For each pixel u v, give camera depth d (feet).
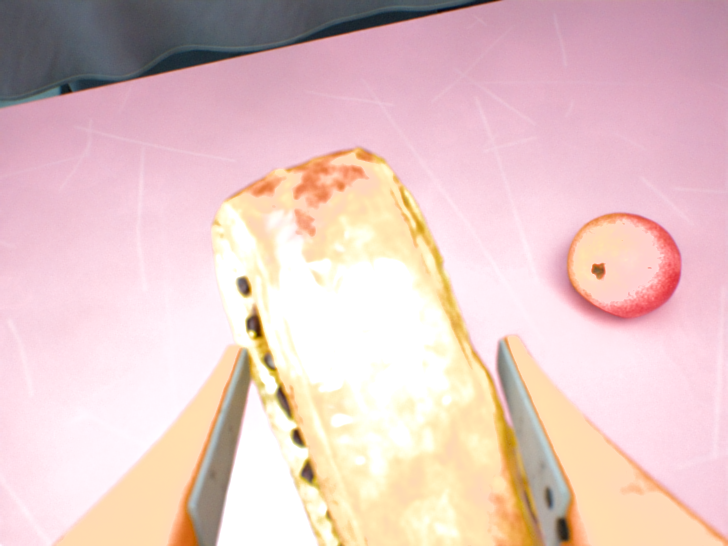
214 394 0.408
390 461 0.402
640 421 1.317
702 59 2.035
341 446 0.402
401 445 0.404
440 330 0.418
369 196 0.445
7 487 1.333
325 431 0.403
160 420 1.401
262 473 1.310
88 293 1.637
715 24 2.145
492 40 2.185
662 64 2.034
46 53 2.114
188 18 2.190
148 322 1.566
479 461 0.413
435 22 2.280
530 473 0.382
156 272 1.662
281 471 1.310
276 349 0.425
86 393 1.457
